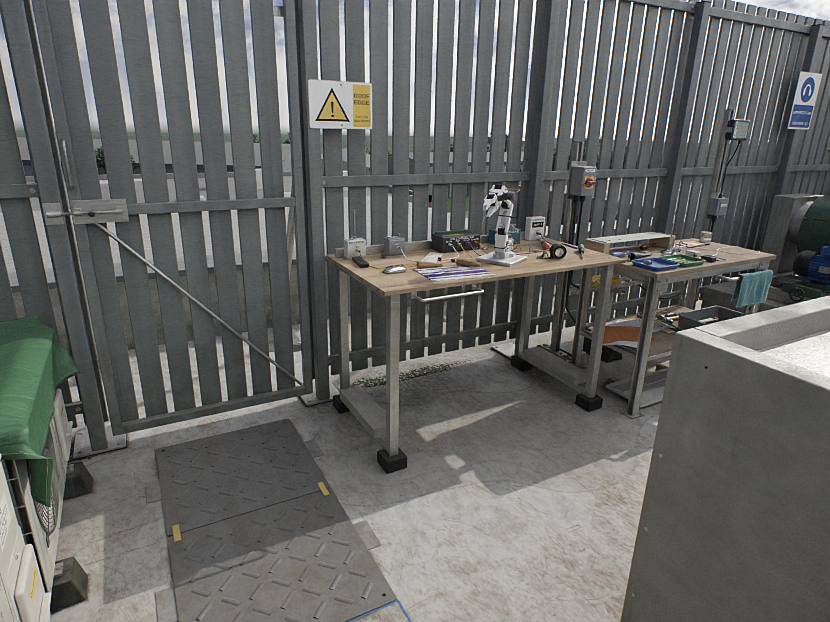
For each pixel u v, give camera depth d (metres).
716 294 3.888
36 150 1.913
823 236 3.741
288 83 2.276
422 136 2.715
